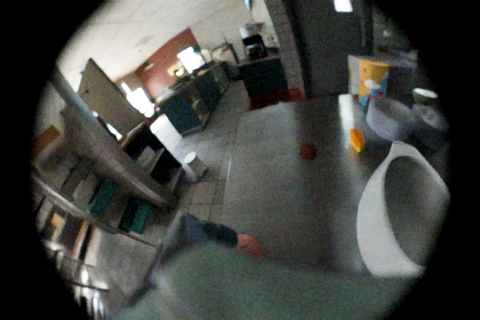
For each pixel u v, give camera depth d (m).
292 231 0.149
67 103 0.385
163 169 1.892
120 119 1.154
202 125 2.413
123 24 0.983
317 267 0.108
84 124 0.556
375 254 0.055
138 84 4.528
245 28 1.145
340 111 0.251
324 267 0.105
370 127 0.189
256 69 1.327
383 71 0.133
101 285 0.895
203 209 1.334
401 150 0.071
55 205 1.290
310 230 0.140
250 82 1.468
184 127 2.471
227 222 0.190
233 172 0.250
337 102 0.276
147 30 1.759
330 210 0.144
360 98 0.230
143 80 4.662
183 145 2.437
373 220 0.067
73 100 0.429
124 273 1.016
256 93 1.576
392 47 0.522
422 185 0.057
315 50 0.992
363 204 0.091
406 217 0.072
